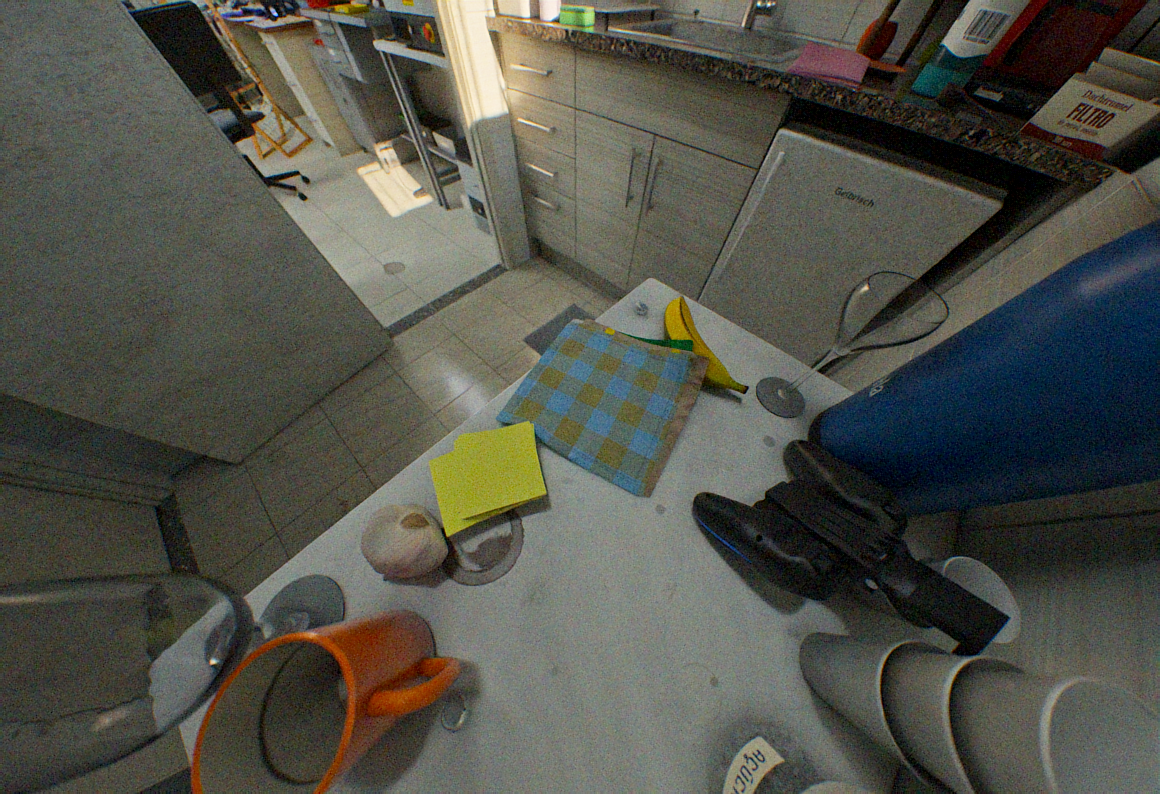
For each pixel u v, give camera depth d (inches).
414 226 72.18
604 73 30.94
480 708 7.57
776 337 36.71
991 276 19.24
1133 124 13.29
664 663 8.14
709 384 12.56
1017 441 5.88
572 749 7.20
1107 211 13.27
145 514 34.92
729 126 26.78
